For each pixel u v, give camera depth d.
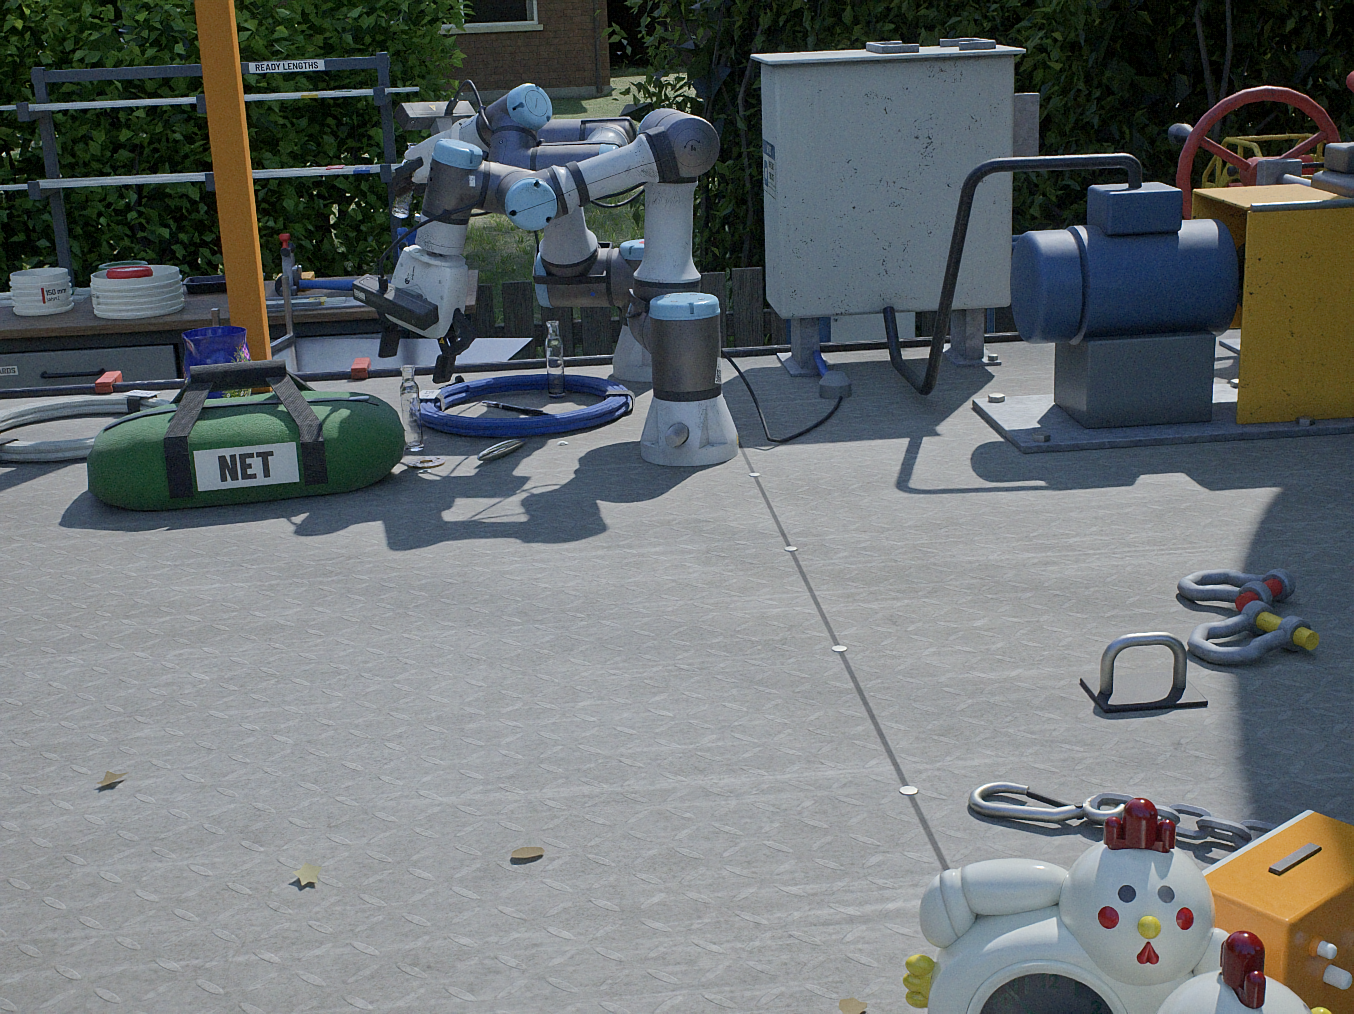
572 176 2.205
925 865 1.250
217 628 1.766
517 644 1.693
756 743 1.457
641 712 1.527
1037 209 6.550
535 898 1.227
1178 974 0.935
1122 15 6.974
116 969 1.159
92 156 8.165
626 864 1.268
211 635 1.748
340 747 1.481
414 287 2.327
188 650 1.711
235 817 1.364
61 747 1.503
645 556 1.931
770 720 1.500
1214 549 1.881
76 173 8.298
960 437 2.357
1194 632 1.612
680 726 1.495
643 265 2.364
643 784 1.392
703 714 1.517
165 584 1.903
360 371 2.834
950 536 1.957
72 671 1.670
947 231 2.694
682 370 2.255
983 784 1.347
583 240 2.704
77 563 1.984
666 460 2.277
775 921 1.185
